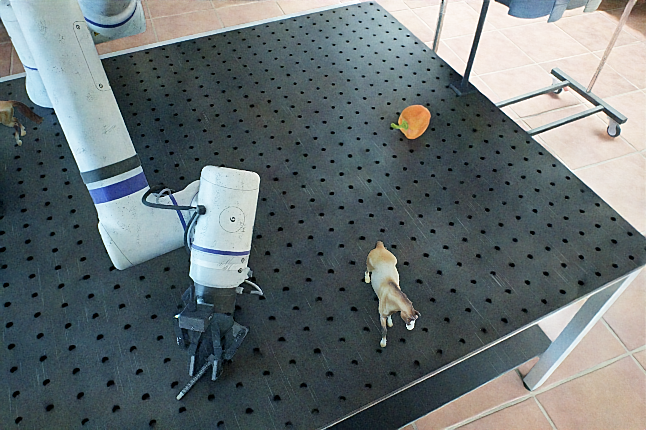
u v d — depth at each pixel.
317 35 1.679
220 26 3.202
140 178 0.880
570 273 1.060
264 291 1.014
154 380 0.886
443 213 1.164
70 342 0.930
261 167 1.252
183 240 0.921
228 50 1.605
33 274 1.030
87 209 1.147
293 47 1.626
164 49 1.610
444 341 0.950
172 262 1.056
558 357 1.466
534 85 2.850
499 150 1.315
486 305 1.004
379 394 0.880
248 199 0.831
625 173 2.384
